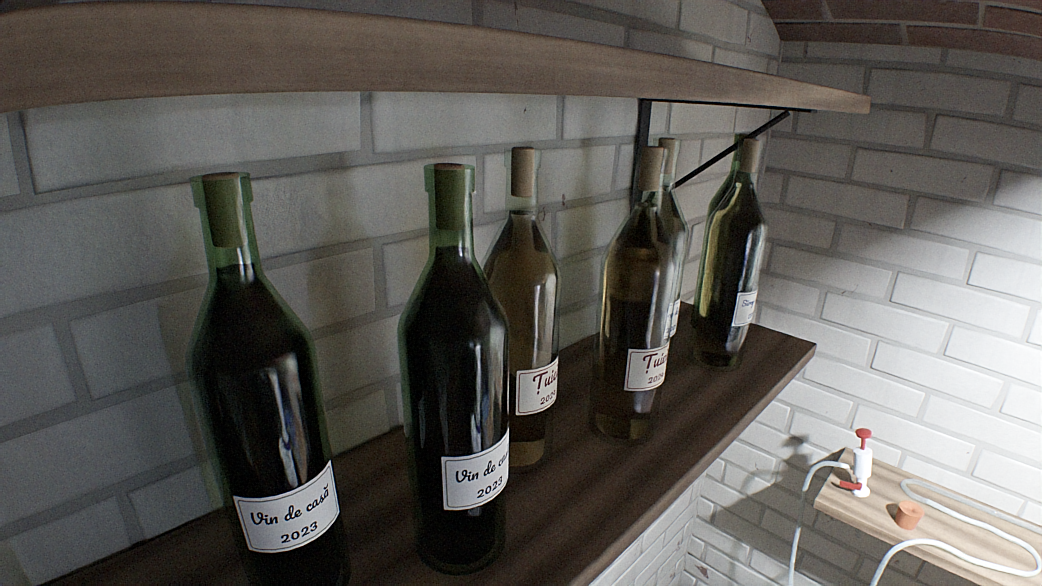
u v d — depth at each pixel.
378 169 0.457
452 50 0.180
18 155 0.272
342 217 0.446
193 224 0.360
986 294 0.864
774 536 1.302
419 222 0.505
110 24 0.109
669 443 0.541
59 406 0.325
